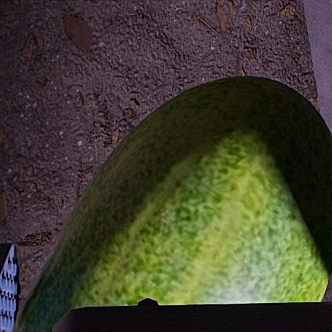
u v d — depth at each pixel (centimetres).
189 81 147.0
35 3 131.3
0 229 130.1
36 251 133.5
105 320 8.0
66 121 135.1
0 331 17.4
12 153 130.6
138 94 141.8
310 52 161.2
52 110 133.7
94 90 137.4
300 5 159.3
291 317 8.1
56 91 133.9
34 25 131.4
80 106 136.3
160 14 143.3
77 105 136.0
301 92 160.5
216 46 149.7
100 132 138.4
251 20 153.4
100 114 138.2
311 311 8.2
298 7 159.1
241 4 151.9
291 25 158.4
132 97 141.2
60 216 135.4
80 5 135.4
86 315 8.1
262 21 154.8
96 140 138.1
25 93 131.2
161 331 7.8
